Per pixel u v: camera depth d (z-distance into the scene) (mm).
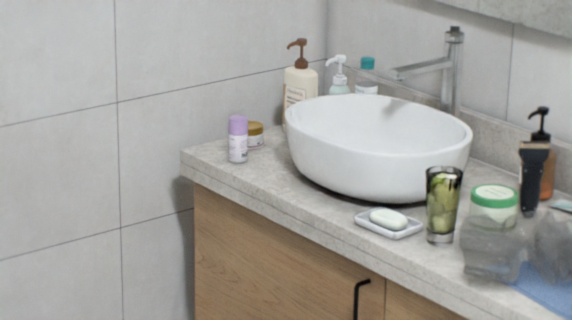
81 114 2999
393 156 2673
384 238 2621
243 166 2971
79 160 3031
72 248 3089
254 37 3237
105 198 3105
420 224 2656
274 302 2947
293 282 2877
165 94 3124
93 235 3114
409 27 3137
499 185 2701
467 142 2751
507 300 2380
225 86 3225
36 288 3060
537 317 2321
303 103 2973
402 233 2615
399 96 3181
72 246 3087
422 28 3104
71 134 2998
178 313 3341
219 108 3234
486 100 2996
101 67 2996
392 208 2762
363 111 3036
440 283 2481
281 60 3309
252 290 3003
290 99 3132
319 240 2736
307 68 3116
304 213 2755
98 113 3026
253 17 3217
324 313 2815
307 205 2770
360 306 2717
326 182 2789
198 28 3127
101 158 3066
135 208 3166
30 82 2896
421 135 2969
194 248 3312
